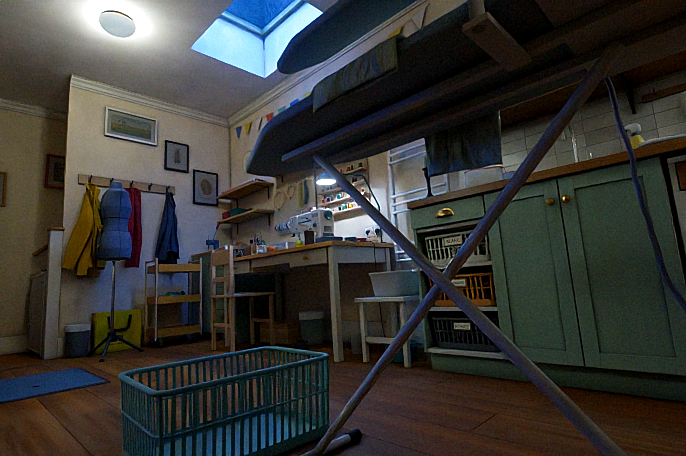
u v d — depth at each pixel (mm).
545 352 1589
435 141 1079
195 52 3461
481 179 1909
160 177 4194
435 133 1082
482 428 1215
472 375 1871
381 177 3078
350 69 732
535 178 1641
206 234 4470
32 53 3333
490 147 961
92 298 3582
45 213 4189
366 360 2335
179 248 4224
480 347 1841
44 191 4212
